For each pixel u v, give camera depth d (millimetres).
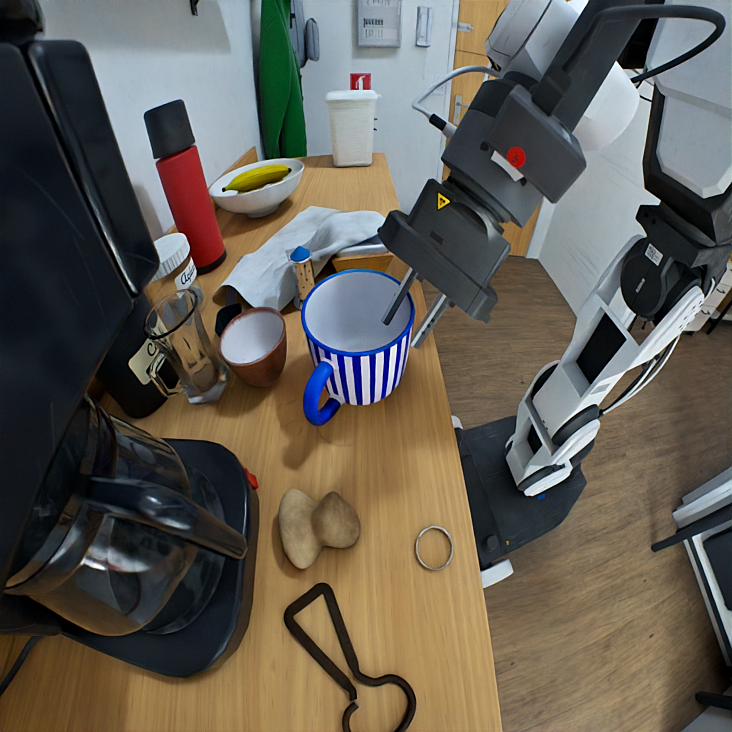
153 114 259
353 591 198
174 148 303
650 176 289
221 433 276
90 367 69
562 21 108
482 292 218
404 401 307
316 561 211
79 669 119
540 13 109
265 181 569
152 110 257
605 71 100
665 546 810
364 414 296
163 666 122
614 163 1244
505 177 163
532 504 922
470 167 169
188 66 417
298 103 864
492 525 848
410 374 328
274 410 296
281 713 139
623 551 909
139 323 239
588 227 1595
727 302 1773
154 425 275
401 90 1395
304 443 275
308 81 1311
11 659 101
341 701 148
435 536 226
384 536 226
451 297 227
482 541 819
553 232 2011
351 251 400
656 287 341
